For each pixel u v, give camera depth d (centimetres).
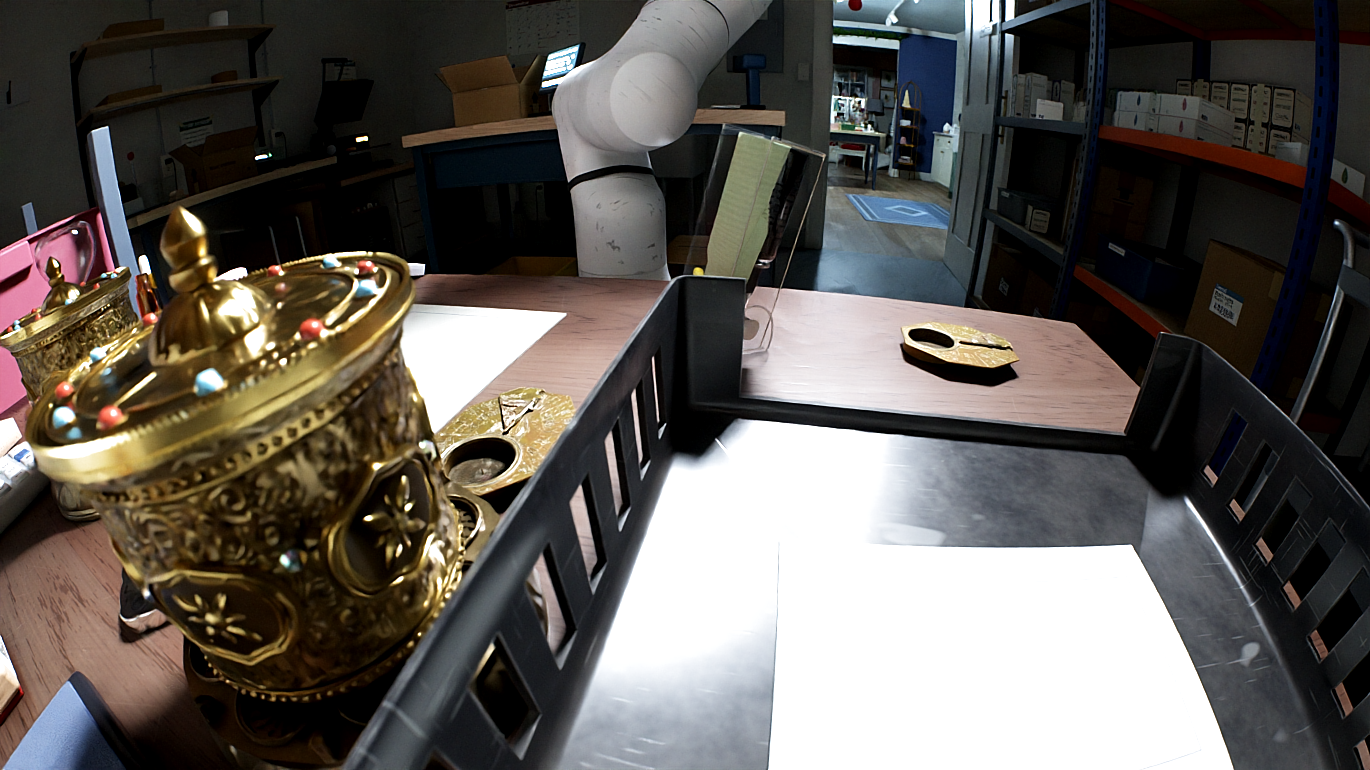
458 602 7.1
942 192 672.0
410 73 336.2
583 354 29.3
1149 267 94.4
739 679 11.8
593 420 12.3
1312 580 40.9
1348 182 33.2
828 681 11.4
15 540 12.2
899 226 422.1
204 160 153.0
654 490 18.2
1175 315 93.1
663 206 57.5
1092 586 12.5
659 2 46.8
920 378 26.1
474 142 141.1
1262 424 11.1
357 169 248.0
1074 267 130.2
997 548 14.7
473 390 25.6
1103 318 142.4
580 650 12.0
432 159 150.6
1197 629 10.0
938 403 23.8
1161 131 84.6
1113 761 7.5
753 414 22.6
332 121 243.6
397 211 287.8
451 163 150.1
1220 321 70.1
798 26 271.0
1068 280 134.0
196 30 142.1
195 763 7.9
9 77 64.7
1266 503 10.3
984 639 11.8
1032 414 22.6
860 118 896.7
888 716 10.3
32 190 96.5
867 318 33.5
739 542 16.1
